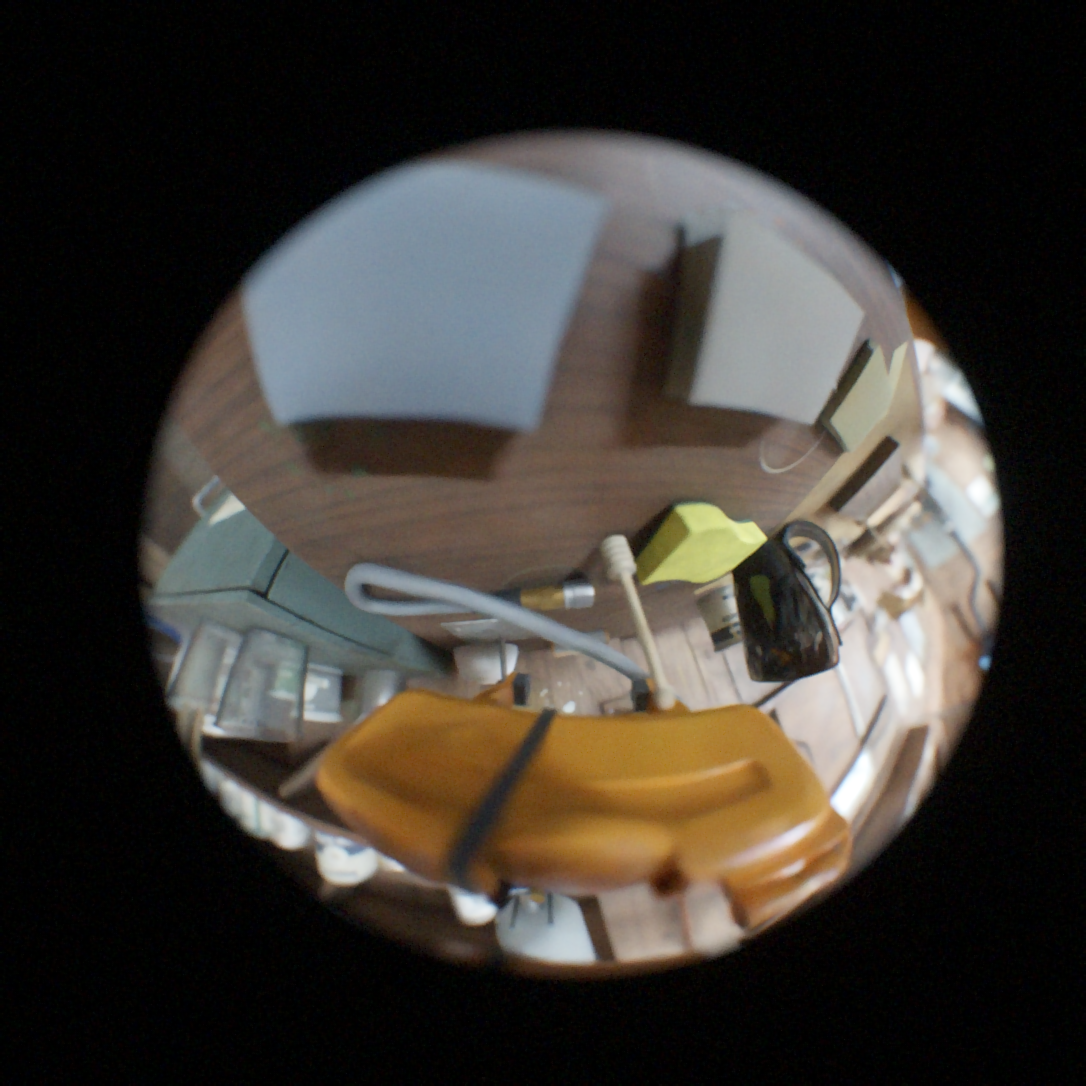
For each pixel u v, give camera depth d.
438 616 0.203
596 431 0.081
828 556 0.158
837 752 0.242
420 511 0.094
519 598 0.167
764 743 0.054
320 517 0.076
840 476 0.125
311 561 0.097
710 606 0.321
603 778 0.053
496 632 0.268
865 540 0.339
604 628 0.368
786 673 0.120
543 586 0.178
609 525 0.133
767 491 0.130
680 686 0.422
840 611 0.462
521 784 0.051
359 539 0.096
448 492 0.090
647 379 0.064
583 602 0.170
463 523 0.108
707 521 0.113
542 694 0.397
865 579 0.734
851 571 0.755
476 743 0.064
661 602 0.305
